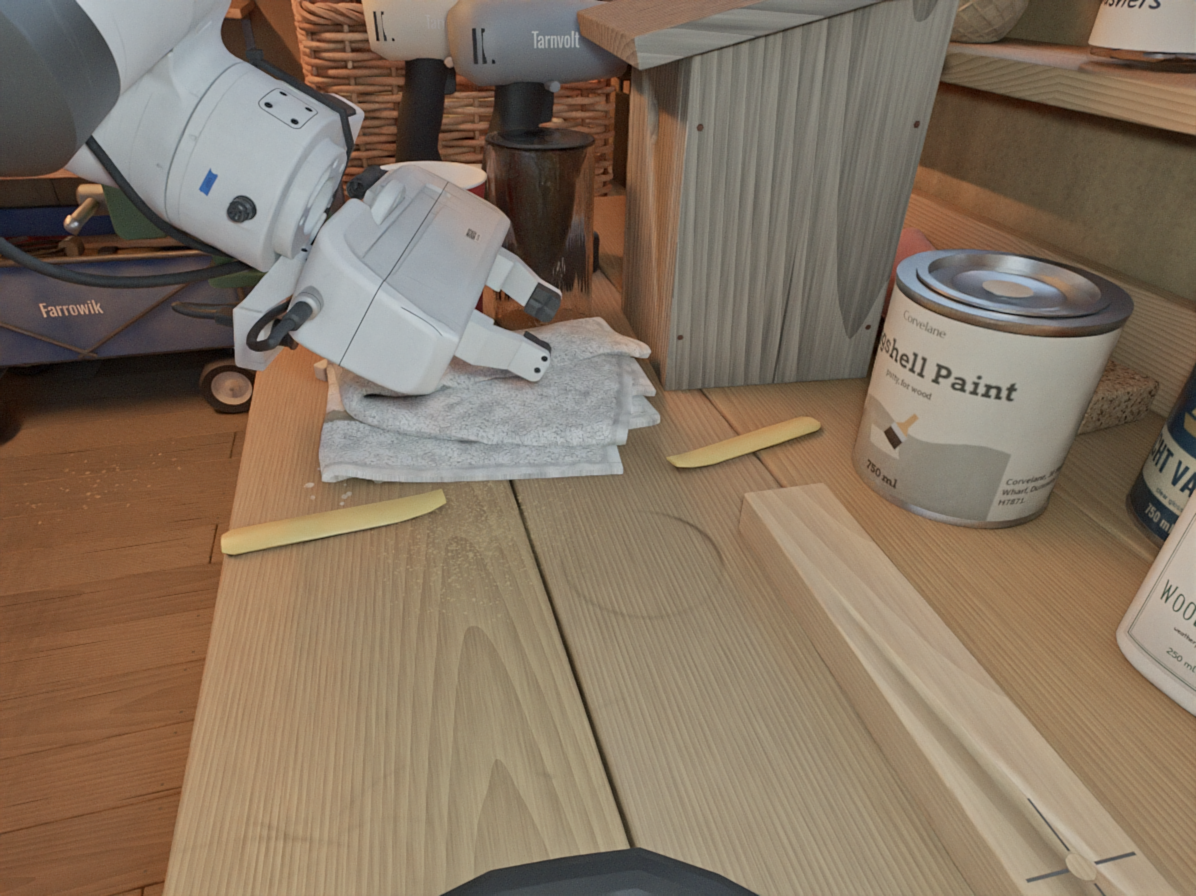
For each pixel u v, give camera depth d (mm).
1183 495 382
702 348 516
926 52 437
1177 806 277
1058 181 599
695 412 506
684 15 409
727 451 457
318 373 528
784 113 441
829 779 282
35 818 1205
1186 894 251
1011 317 352
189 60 343
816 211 477
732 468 451
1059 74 453
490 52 591
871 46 430
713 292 495
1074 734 301
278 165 353
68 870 1139
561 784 277
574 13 604
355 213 349
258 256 376
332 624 340
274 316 394
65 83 250
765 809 271
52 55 243
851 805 273
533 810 269
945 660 299
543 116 651
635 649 332
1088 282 389
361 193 449
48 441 2101
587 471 439
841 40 425
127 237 644
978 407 374
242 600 352
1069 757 292
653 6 468
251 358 428
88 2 255
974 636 343
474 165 839
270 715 300
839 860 257
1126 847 238
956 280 403
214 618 343
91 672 1444
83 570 1675
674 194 469
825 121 448
